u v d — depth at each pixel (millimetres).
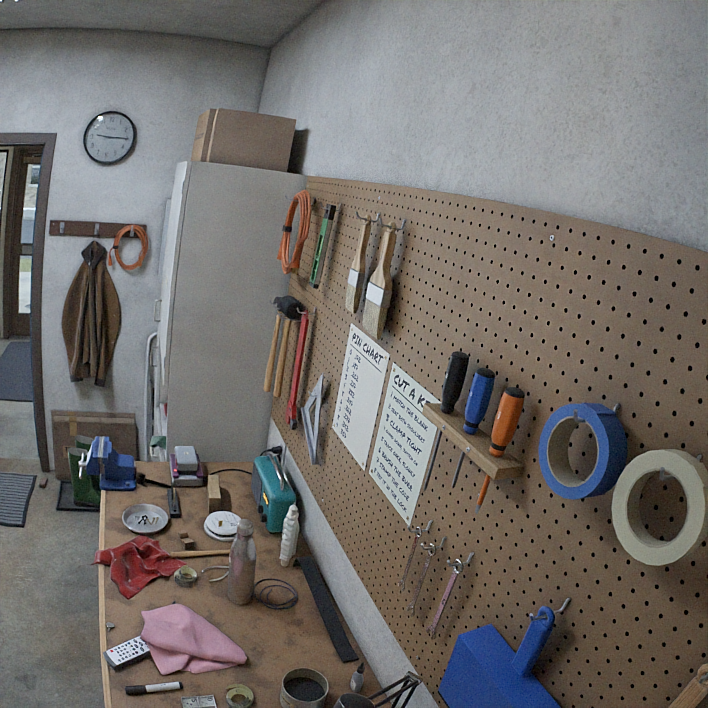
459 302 851
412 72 1055
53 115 2212
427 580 894
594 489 502
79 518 2595
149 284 2796
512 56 739
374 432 1120
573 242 617
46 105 2171
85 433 2893
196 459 1725
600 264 576
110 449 1592
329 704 991
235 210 1660
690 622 411
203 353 1798
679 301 470
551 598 611
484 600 740
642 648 461
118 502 1528
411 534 957
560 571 604
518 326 716
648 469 447
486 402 739
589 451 583
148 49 2281
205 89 2502
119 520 1446
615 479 507
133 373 2940
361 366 1192
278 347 1902
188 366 1793
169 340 1734
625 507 466
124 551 1247
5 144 2186
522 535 680
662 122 491
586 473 584
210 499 1585
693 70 434
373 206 1168
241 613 1220
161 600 1188
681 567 438
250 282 1773
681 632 418
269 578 1371
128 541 1282
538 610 630
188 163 1541
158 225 2695
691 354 456
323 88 1625
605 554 540
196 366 1805
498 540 726
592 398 584
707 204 448
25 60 2006
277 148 1695
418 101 1030
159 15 1951
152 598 1185
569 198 648
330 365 1371
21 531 2320
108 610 1095
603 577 537
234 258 1720
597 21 559
